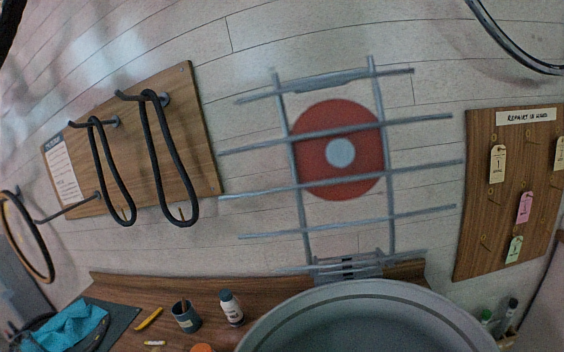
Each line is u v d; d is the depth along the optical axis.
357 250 0.613
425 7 0.369
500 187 0.455
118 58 0.533
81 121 0.609
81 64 0.556
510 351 0.622
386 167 0.296
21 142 0.743
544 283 0.501
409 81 0.443
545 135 0.374
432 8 0.366
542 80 0.343
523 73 0.355
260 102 0.524
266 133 0.547
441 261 0.579
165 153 0.592
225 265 0.713
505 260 0.518
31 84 0.620
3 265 1.008
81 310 0.648
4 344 1.246
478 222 0.500
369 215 0.572
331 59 0.461
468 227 0.511
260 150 0.564
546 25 0.288
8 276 1.027
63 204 0.770
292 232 0.339
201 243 0.699
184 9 0.463
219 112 0.548
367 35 0.425
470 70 0.396
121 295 0.779
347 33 0.432
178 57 0.512
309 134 0.299
